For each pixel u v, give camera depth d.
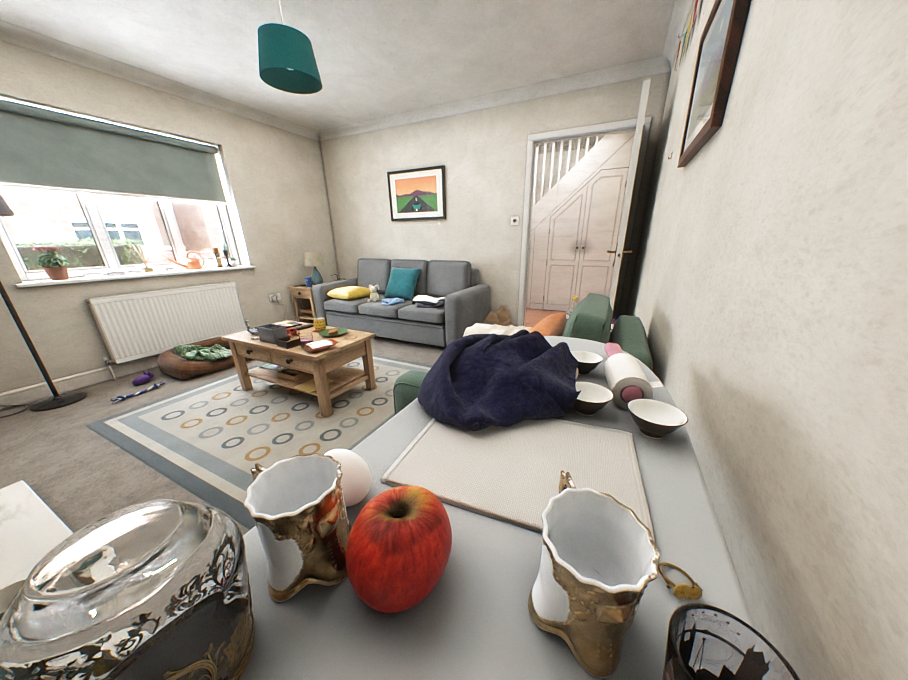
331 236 4.491
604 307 1.130
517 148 3.103
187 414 2.099
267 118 3.467
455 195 3.530
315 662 0.180
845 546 0.218
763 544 0.312
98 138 2.480
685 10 1.856
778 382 0.331
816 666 0.227
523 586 0.218
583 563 0.214
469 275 3.488
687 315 0.753
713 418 0.491
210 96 2.964
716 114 0.713
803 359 0.296
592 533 0.206
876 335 0.220
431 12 1.911
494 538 0.254
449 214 3.632
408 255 4.054
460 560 0.236
